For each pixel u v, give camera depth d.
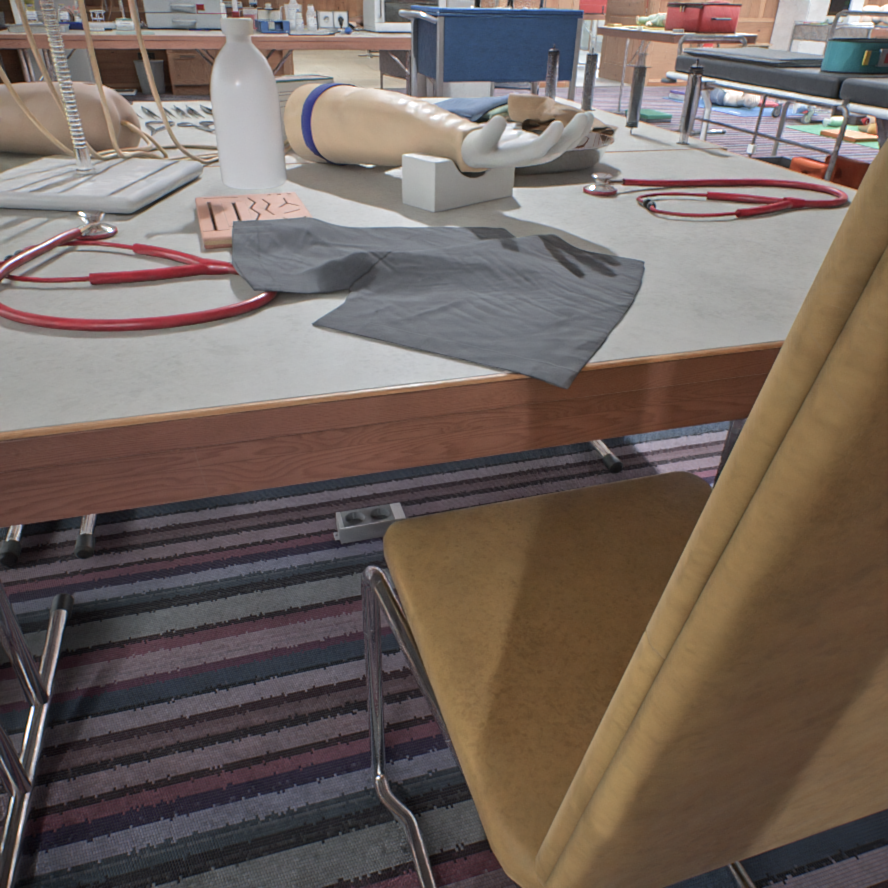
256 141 0.907
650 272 0.690
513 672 0.620
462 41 2.862
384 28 4.525
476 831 0.974
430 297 0.615
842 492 0.189
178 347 0.525
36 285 0.627
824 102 2.835
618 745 0.302
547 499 0.838
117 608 1.309
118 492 0.462
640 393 0.544
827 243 0.786
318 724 1.110
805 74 2.937
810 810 0.399
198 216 0.790
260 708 1.133
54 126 1.014
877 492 0.191
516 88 7.314
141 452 0.449
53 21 0.814
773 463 0.197
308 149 1.037
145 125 1.341
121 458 0.451
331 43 4.178
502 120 0.734
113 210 0.815
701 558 0.231
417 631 0.675
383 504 1.591
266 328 0.558
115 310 0.582
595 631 0.662
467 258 0.662
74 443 0.434
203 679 1.178
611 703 0.302
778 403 0.191
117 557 1.425
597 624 0.670
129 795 1.007
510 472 1.707
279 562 1.423
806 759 0.332
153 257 0.698
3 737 0.917
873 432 0.175
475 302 0.607
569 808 0.351
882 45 2.858
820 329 0.176
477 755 0.557
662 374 0.536
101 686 1.162
